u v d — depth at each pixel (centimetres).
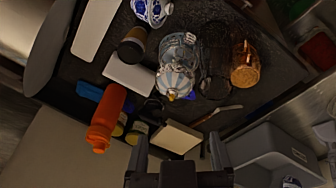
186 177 17.9
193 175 18.1
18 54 40.9
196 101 74.8
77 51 65.5
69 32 60.5
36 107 76.5
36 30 39.4
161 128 86.0
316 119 76.4
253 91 67.5
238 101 71.8
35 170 65.8
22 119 71.3
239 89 67.8
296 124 80.1
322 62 95.4
